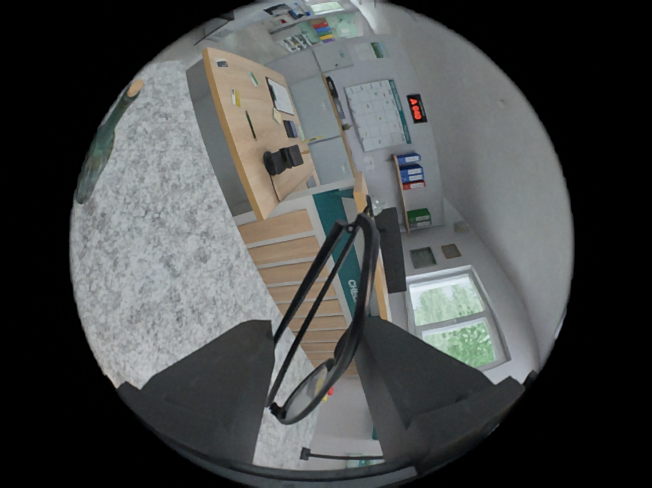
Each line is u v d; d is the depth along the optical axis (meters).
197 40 1.053
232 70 0.625
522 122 0.850
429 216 2.891
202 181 0.398
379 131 2.664
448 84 1.944
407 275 2.483
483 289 1.878
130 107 0.189
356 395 1.434
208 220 0.407
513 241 1.612
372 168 2.962
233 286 0.450
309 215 0.936
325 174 2.642
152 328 0.238
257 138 0.798
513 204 1.494
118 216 0.208
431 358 0.066
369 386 0.073
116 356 0.151
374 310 1.150
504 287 1.718
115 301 0.185
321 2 3.230
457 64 1.381
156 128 0.270
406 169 2.631
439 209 3.059
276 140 0.972
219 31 1.138
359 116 2.605
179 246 0.327
